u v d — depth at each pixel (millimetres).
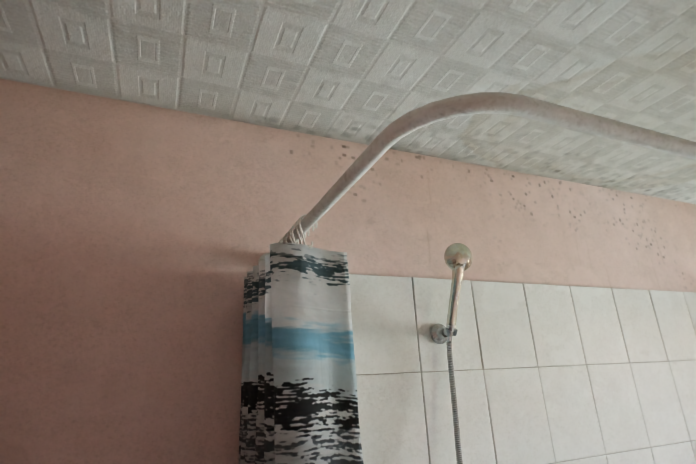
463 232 1352
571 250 1519
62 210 930
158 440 865
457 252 1119
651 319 1555
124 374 878
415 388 1109
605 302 1488
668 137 564
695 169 1587
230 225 1065
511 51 958
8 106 954
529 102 472
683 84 1099
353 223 1205
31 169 932
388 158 1328
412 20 862
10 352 818
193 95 1053
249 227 1082
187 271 991
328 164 1235
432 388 1127
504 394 1209
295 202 1155
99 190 972
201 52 918
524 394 1234
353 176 609
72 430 817
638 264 1641
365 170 591
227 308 999
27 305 852
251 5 810
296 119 1169
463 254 1120
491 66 1002
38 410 807
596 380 1359
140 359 898
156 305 943
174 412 892
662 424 1410
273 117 1155
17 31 843
